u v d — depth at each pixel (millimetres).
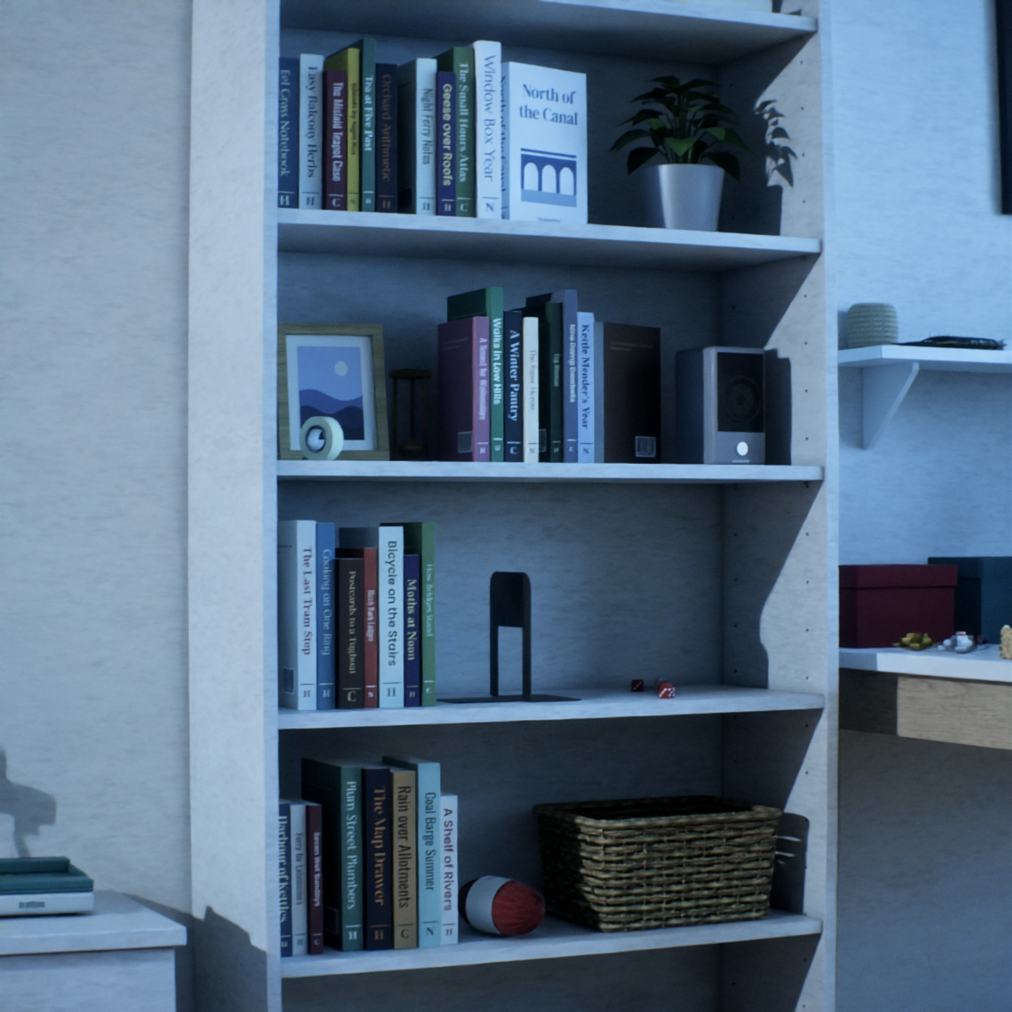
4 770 3037
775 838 3184
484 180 3024
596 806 3298
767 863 3178
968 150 3654
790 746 3256
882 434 3583
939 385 3627
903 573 3355
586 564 3341
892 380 3494
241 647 2924
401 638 2981
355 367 3055
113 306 3099
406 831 2977
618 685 3361
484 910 3051
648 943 3068
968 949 3649
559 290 3325
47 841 3059
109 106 3096
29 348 3053
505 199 3106
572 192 3171
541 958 3006
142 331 3115
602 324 3191
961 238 3646
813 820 3201
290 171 2926
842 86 3559
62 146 3070
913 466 3606
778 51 3274
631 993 3369
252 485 2884
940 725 3148
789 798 3258
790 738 3256
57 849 3065
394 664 2977
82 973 2666
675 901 3320
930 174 3623
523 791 3300
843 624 3367
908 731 3217
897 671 3176
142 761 3113
